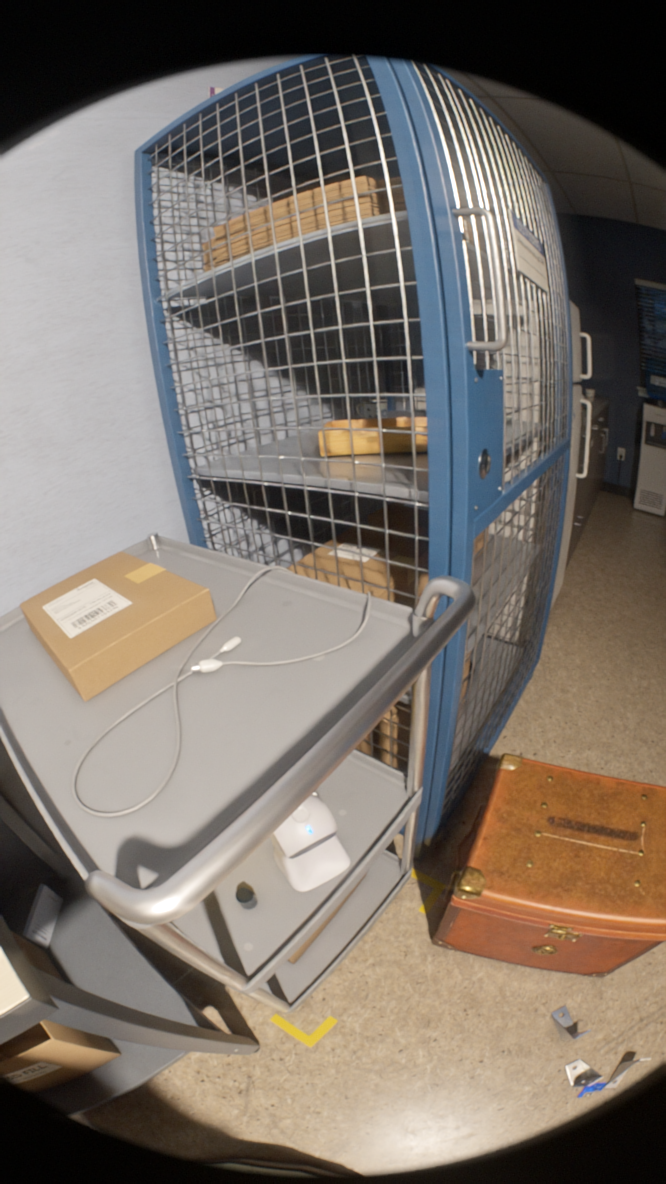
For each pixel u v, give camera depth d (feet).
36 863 2.702
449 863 3.375
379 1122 1.344
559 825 2.219
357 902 2.754
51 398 2.096
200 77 1.101
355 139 1.800
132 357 2.415
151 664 1.734
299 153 2.035
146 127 1.353
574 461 5.102
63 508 2.416
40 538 2.346
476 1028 2.010
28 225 1.348
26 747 1.349
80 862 0.901
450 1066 1.748
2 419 1.893
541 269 2.034
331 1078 1.785
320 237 1.484
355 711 1.012
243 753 1.302
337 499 4.602
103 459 2.533
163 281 2.232
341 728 0.972
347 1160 0.946
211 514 3.391
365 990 2.470
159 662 1.741
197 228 2.281
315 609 1.967
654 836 1.939
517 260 1.670
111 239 1.861
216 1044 1.459
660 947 2.035
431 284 1.283
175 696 1.530
